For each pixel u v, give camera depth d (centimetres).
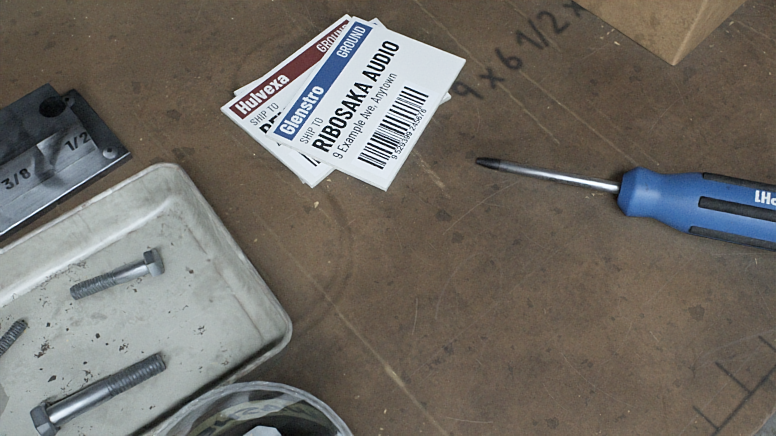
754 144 39.4
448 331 34.2
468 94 41.1
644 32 41.9
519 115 40.4
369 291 35.2
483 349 33.8
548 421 32.2
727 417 32.2
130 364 33.0
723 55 42.5
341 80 40.7
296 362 33.5
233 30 43.4
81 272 35.3
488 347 33.8
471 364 33.4
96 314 34.2
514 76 41.7
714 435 31.8
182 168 35.4
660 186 35.1
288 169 38.6
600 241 36.5
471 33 43.3
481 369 33.3
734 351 33.7
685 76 41.7
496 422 32.1
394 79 40.7
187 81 41.5
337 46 41.9
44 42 43.0
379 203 37.6
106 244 36.0
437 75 40.9
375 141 38.7
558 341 34.0
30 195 37.1
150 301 34.5
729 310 34.7
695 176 34.9
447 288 35.3
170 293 34.7
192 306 34.4
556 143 39.4
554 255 36.1
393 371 33.3
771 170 38.6
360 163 38.0
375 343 33.9
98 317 34.1
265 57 42.4
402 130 39.0
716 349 33.8
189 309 34.3
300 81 40.9
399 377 33.1
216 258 35.5
